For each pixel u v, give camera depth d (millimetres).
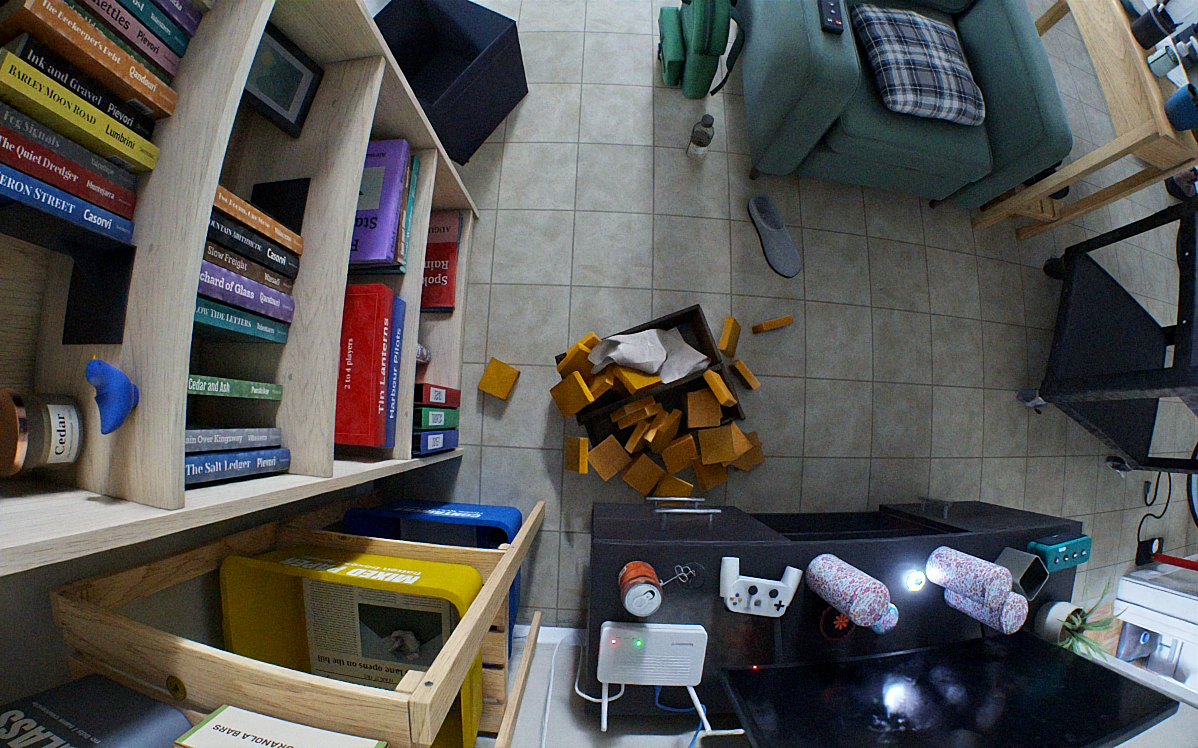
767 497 1348
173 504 345
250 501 452
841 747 523
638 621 849
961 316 1361
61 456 317
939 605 835
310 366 640
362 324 848
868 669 732
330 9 546
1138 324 1150
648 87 1417
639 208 1396
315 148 658
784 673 754
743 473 1352
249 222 519
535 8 1442
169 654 346
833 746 528
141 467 345
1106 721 402
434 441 1087
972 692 590
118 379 323
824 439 1352
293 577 816
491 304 1390
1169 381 719
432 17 1272
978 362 1352
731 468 1354
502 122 1419
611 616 851
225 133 371
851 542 848
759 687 712
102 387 312
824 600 826
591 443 1332
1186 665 1004
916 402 1351
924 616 835
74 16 214
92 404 349
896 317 1365
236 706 343
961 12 971
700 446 1289
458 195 1233
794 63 862
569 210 1400
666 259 1387
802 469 1349
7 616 303
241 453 526
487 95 1250
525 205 1403
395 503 1249
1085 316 1158
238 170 660
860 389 1357
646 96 1415
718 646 843
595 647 848
